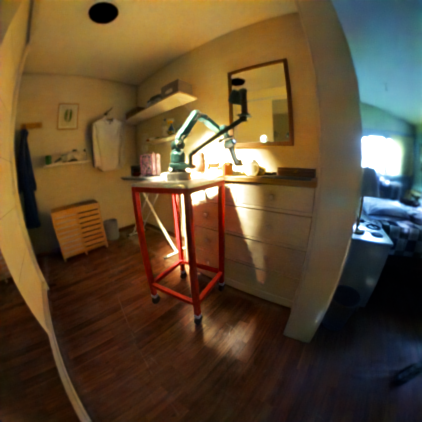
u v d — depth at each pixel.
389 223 0.929
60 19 0.480
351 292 0.773
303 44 0.862
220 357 0.684
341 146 0.490
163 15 0.872
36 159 1.319
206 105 1.562
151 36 1.145
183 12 0.869
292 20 0.814
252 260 1.094
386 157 3.472
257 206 0.999
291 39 0.898
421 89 1.218
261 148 1.335
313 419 0.253
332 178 0.537
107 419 0.246
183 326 0.903
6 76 0.328
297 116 1.092
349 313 0.658
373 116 3.393
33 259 0.884
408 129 2.698
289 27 0.859
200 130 1.675
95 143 1.800
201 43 1.374
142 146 2.396
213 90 1.472
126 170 2.435
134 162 2.527
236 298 1.160
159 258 1.745
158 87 1.948
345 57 0.368
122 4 0.622
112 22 0.794
